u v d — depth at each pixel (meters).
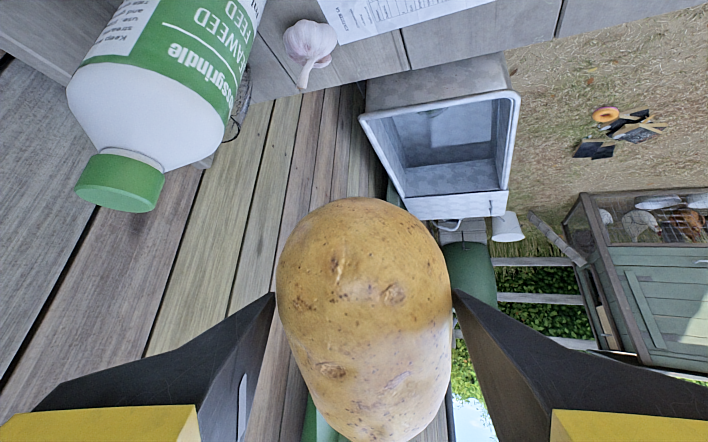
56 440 0.061
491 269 2.874
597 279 2.457
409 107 0.932
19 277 0.292
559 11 0.300
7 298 0.284
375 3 0.304
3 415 0.279
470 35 0.328
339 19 0.323
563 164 2.192
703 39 1.298
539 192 2.607
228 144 0.581
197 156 0.205
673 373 1.887
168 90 0.169
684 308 2.056
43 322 0.305
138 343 0.383
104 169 0.161
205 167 0.427
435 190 1.473
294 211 0.772
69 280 0.326
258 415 0.563
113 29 0.179
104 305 0.353
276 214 0.699
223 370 0.078
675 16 1.218
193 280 0.470
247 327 0.098
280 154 0.745
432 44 0.342
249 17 0.241
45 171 0.317
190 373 0.076
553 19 0.305
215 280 0.510
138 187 0.166
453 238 3.034
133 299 0.383
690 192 2.328
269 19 0.329
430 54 0.354
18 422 0.065
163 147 0.179
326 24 0.314
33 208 0.306
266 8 0.318
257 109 0.681
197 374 0.075
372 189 1.464
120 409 0.065
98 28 0.311
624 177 2.309
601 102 1.640
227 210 0.557
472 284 2.758
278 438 0.608
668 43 1.318
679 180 2.291
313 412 0.610
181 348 0.087
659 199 2.560
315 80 0.405
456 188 1.440
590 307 2.734
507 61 1.436
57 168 0.327
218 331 0.096
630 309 2.124
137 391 0.072
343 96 1.233
